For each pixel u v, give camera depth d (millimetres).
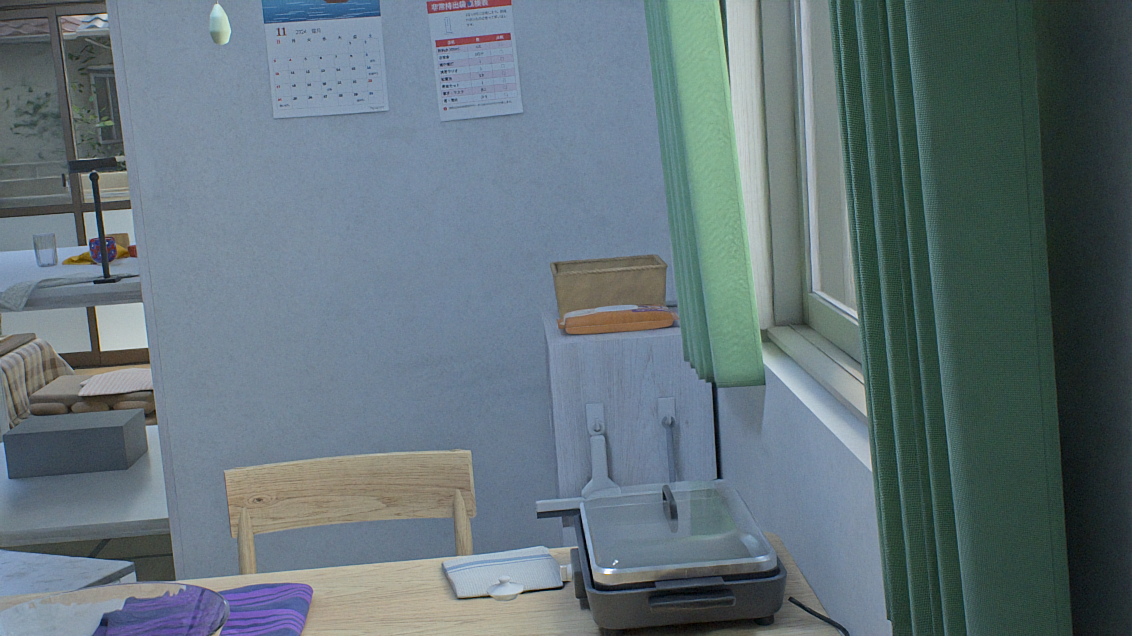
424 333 3250
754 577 1705
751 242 2242
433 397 3274
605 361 2622
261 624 1806
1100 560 925
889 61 946
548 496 3323
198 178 3172
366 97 3159
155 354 3220
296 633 1775
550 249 3234
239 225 3192
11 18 7781
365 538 3317
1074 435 951
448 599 1889
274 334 3234
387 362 3256
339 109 3158
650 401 2638
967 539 904
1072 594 978
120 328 8043
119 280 4026
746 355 2128
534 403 3287
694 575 1700
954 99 856
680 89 2105
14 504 4365
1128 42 826
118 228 7957
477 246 3225
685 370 2632
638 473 2658
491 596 1888
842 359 1963
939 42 856
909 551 1056
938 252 882
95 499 4353
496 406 3284
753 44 2195
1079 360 933
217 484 3281
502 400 3282
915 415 988
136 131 3150
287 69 3144
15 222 7960
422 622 1813
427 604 1876
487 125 3184
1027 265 844
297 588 1911
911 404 1029
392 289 3231
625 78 3183
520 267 3237
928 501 998
